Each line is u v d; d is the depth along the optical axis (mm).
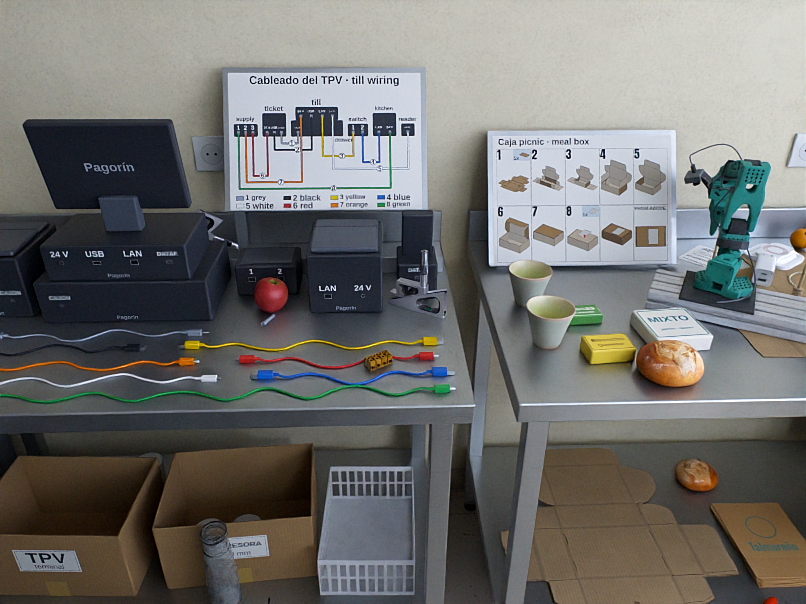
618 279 1472
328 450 2019
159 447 1987
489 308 1355
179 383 1119
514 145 1513
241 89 1422
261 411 1060
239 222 1442
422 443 1903
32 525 1692
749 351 1217
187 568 1507
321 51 1452
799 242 1601
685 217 1645
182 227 1296
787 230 1674
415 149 1439
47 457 1637
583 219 1522
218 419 1065
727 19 1453
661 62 1493
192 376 1129
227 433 1971
